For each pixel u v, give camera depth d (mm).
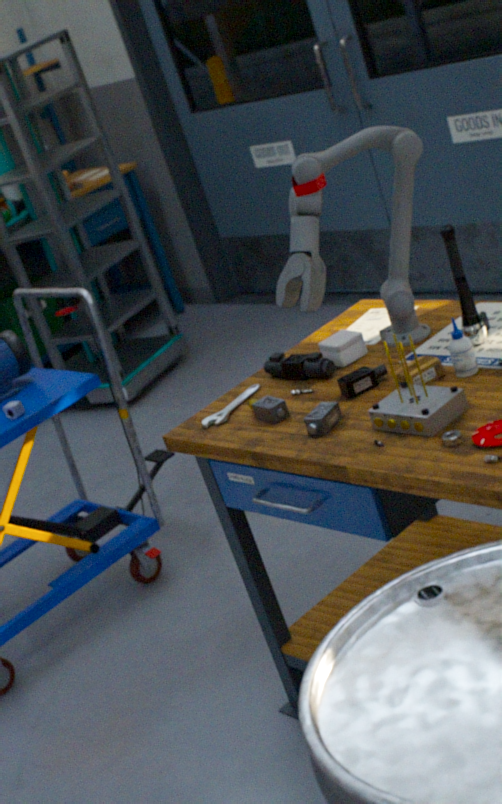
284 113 5698
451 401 2380
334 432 2543
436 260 5460
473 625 1807
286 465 2539
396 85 5111
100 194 5720
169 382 5823
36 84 6682
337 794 1644
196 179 6426
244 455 2642
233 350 5900
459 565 1943
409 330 2827
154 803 3058
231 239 6495
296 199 2704
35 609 3787
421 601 1901
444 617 1852
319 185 2686
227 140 6103
